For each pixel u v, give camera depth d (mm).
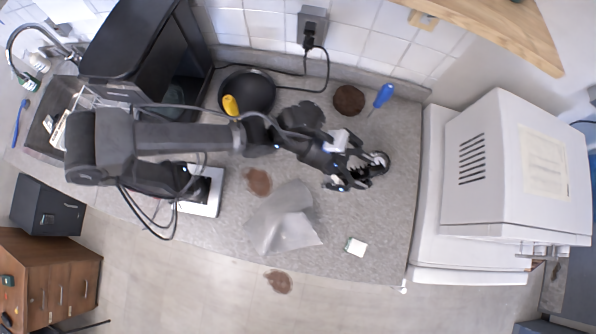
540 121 431
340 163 487
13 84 906
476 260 604
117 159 245
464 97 679
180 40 500
